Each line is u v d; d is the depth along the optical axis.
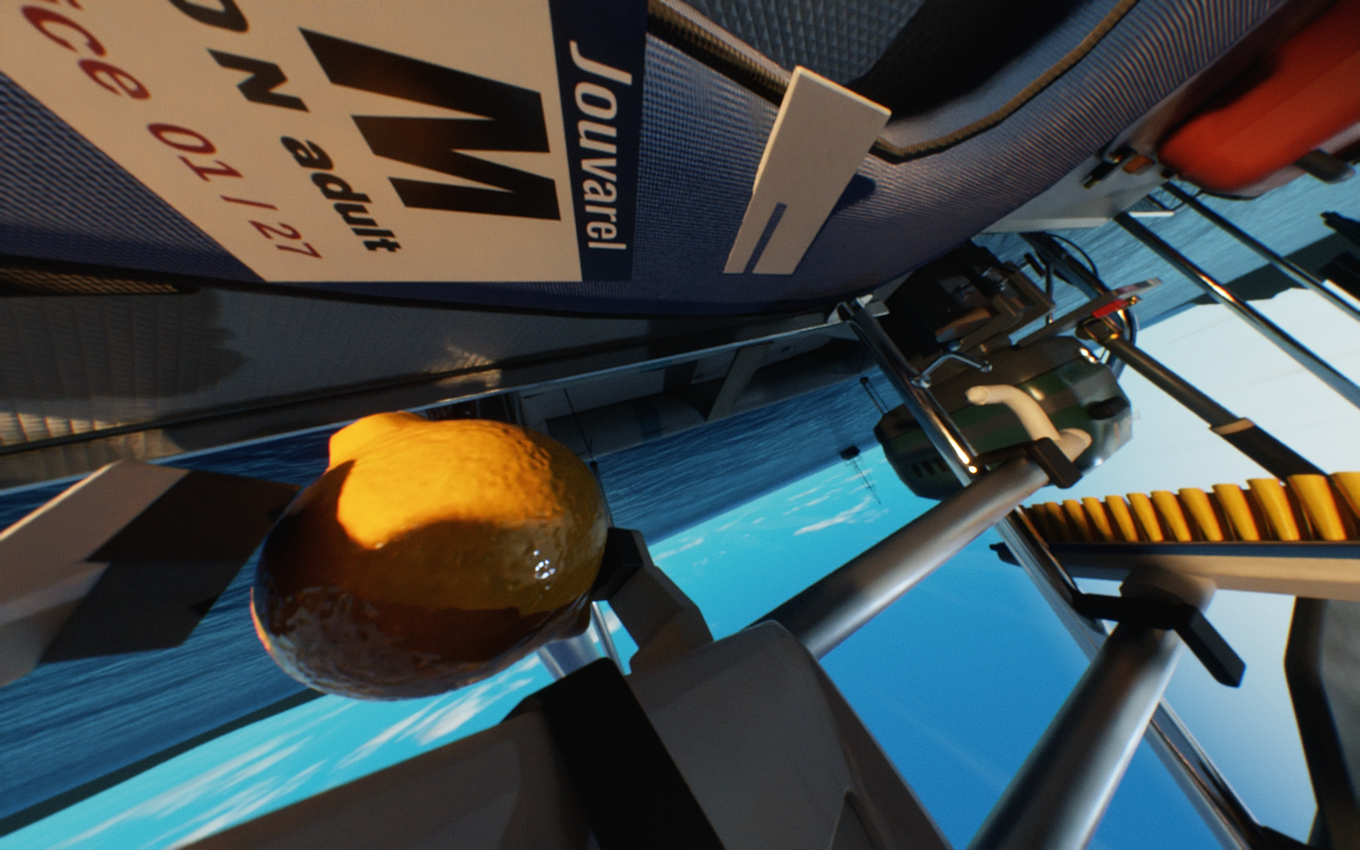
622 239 0.095
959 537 0.176
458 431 0.061
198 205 0.056
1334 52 0.401
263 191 0.057
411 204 0.068
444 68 0.053
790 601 0.149
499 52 0.054
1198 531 0.218
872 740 0.079
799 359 2.581
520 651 0.057
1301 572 0.170
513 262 0.088
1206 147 0.494
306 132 0.053
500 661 0.054
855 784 0.068
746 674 0.070
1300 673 0.211
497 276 0.090
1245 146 0.468
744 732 0.057
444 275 0.084
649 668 0.055
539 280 0.096
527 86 0.059
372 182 0.062
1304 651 0.219
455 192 0.069
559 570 0.059
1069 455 0.236
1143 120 0.468
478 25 0.051
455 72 0.054
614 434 2.013
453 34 0.050
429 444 0.056
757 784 0.051
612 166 0.076
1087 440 0.255
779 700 0.072
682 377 2.144
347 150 0.057
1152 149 0.558
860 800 0.065
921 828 0.065
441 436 0.059
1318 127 0.424
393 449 0.055
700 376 2.249
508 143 0.065
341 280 0.075
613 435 2.012
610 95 0.065
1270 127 0.448
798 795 0.055
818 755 0.067
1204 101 0.487
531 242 0.085
